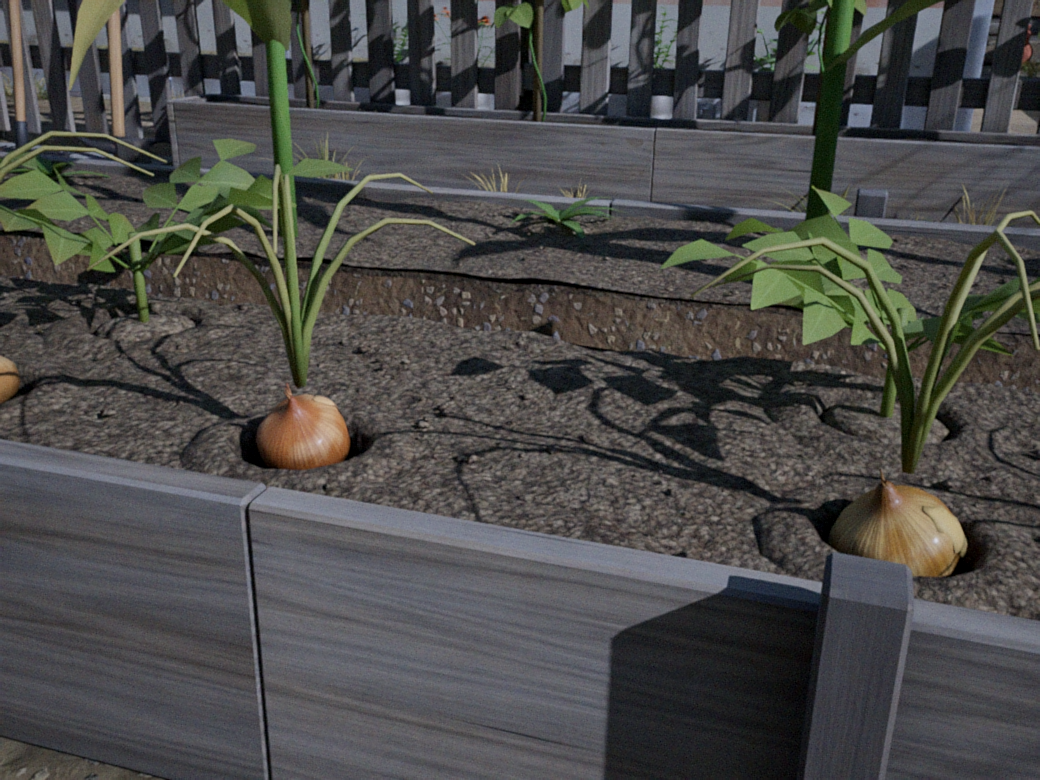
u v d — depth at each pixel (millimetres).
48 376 845
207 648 672
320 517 608
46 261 1333
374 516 607
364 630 626
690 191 2543
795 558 598
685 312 1105
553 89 2789
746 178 2491
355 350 941
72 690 727
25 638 723
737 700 561
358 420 774
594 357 917
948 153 2337
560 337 1138
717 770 581
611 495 668
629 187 2586
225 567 643
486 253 1281
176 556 652
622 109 4161
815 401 821
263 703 677
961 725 524
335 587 621
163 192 1016
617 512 653
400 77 2932
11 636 727
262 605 644
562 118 2778
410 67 2892
